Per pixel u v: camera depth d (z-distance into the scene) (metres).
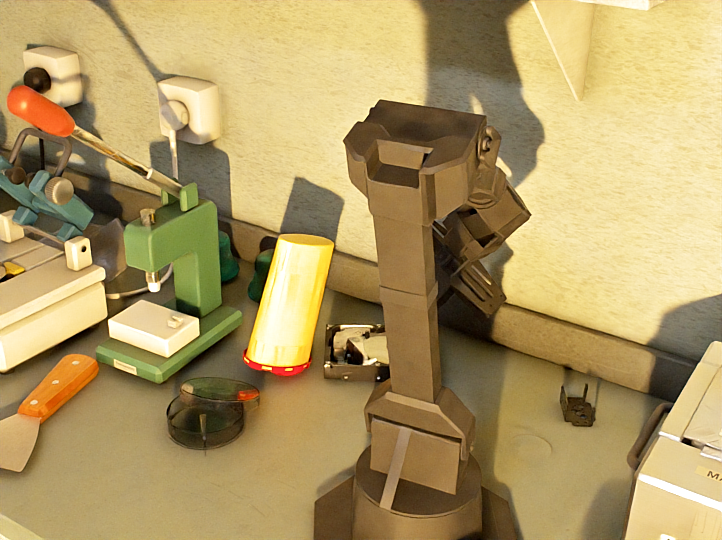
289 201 1.412
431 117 0.714
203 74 1.410
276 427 1.107
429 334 0.777
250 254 1.476
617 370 1.194
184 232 1.185
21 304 1.173
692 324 1.132
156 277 1.179
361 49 1.242
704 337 1.130
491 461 1.060
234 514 0.974
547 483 1.029
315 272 1.159
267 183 1.422
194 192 1.184
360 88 1.266
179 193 1.176
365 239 1.359
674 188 1.081
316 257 1.151
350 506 0.975
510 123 1.164
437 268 1.002
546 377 1.214
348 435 1.097
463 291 1.057
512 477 1.037
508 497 1.007
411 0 1.174
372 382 1.195
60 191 1.185
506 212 0.907
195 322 1.212
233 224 1.472
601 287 1.180
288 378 1.199
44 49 1.551
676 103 1.044
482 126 0.706
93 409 1.130
